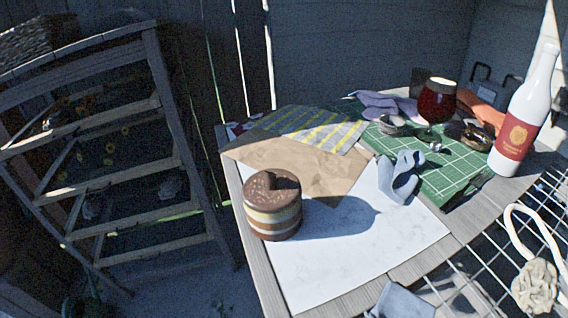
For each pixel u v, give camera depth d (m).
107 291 1.009
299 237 0.333
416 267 0.274
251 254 0.317
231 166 0.484
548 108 0.273
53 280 0.883
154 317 0.922
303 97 1.256
